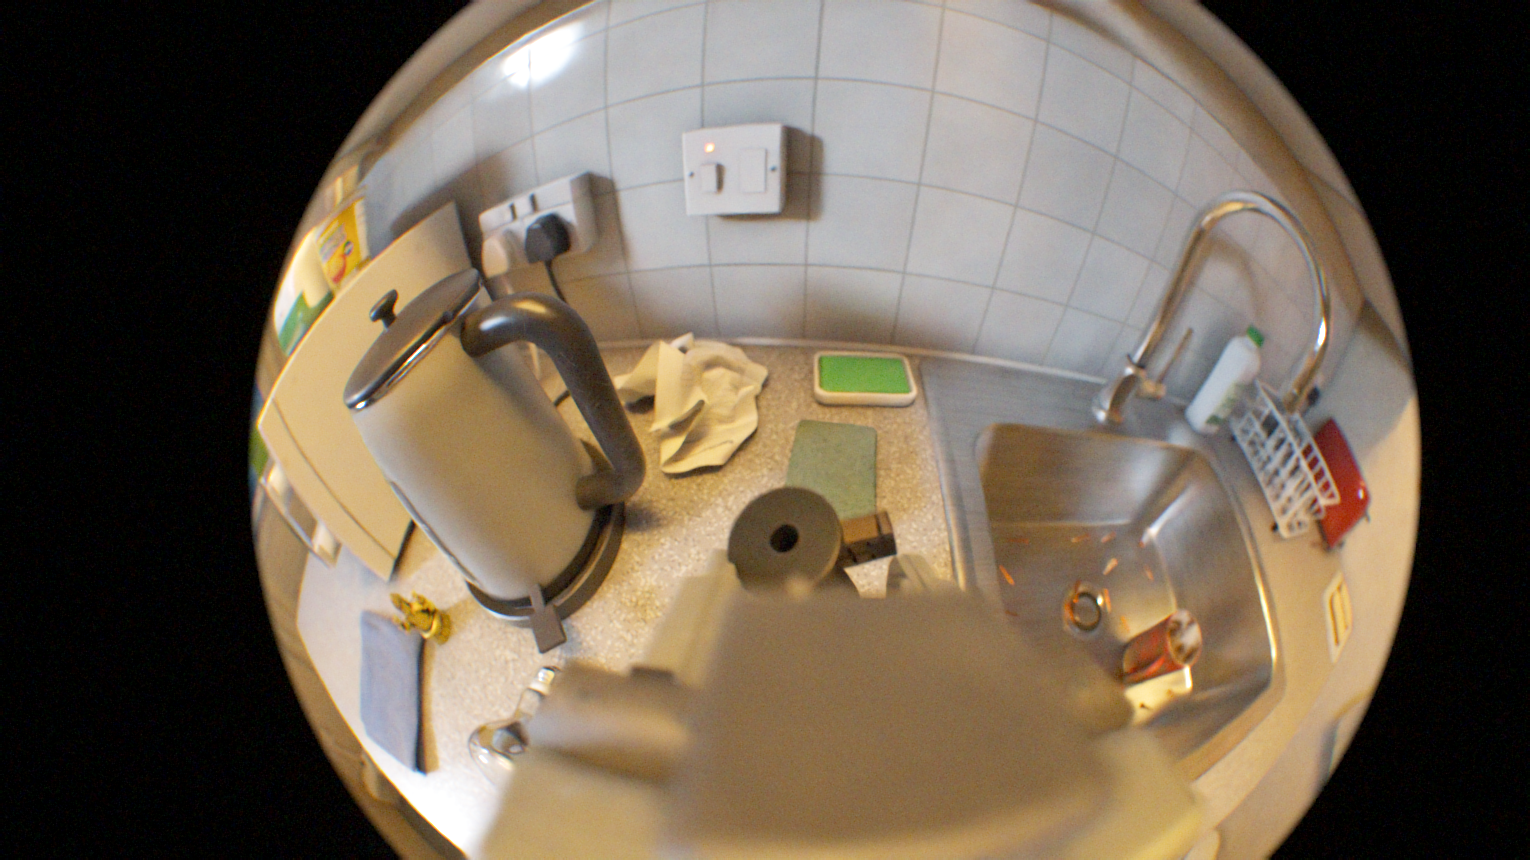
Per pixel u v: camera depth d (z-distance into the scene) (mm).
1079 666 55
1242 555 306
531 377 193
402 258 158
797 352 435
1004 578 462
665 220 318
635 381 322
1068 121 212
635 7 114
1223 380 353
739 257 360
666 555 276
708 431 351
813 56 194
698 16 143
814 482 288
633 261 351
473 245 279
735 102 228
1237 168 153
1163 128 172
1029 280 364
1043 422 393
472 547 159
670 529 290
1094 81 163
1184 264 242
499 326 122
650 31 145
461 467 136
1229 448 420
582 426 349
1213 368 407
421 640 170
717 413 347
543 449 197
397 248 144
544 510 199
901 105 232
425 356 99
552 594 222
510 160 212
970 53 178
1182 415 446
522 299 124
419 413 105
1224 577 333
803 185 301
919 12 148
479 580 178
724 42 174
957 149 262
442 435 121
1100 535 506
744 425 354
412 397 98
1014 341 430
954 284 379
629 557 271
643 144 248
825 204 316
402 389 92
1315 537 303
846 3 145
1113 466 429
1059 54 152
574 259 335
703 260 359
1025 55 165
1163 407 449
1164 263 305
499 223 243
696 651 74
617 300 387
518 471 175
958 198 303
